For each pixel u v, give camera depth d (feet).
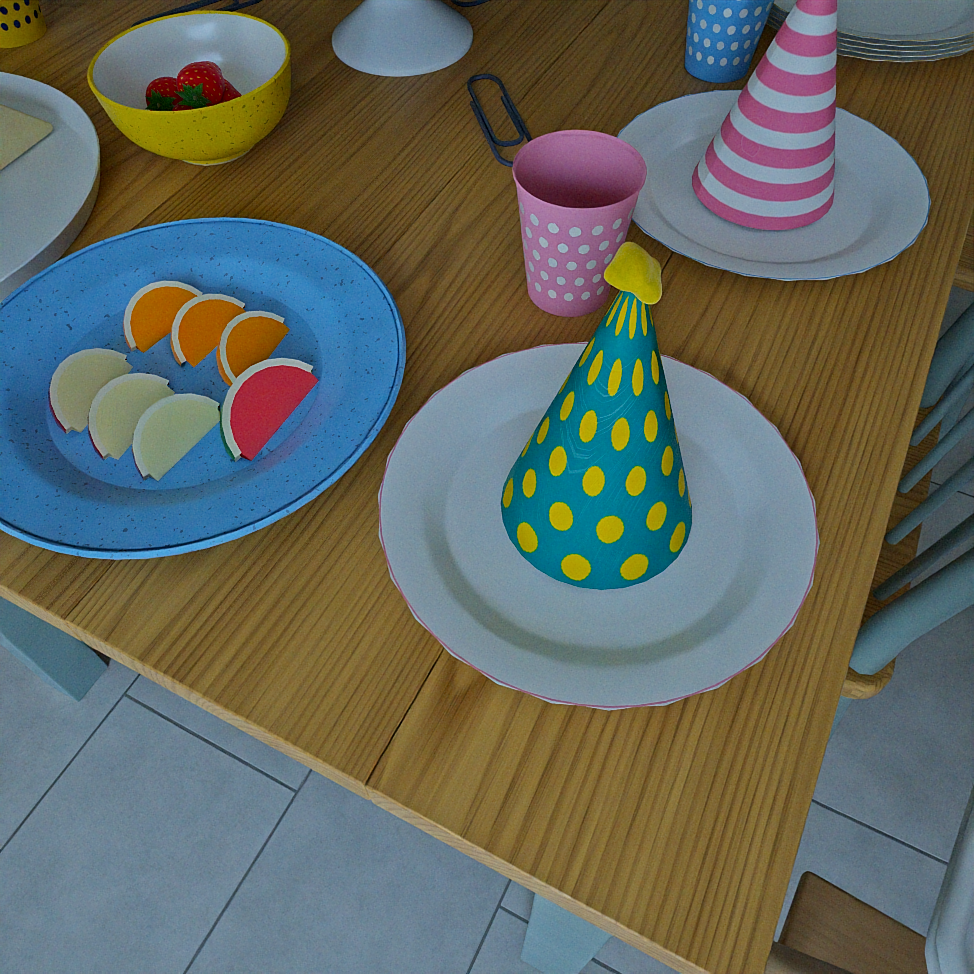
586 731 1.245
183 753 3.690
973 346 2.610
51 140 2.157
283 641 1.336
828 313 1.760
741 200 1.887
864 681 2.292
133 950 3.242
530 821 1.171
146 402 1.580
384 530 1.397
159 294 1.711
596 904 1.108
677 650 1.288
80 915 3.315
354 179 2.057
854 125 2.088
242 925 3.289
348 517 1.474
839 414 1.598
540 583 1.389
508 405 1.596
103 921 3.302
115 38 2.045
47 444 1.536
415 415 1.540
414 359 1.696
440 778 1.207
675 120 2.126
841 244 1.885
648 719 1.254
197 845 3.465
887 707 3.772
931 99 2.238
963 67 2.332
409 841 3.465
